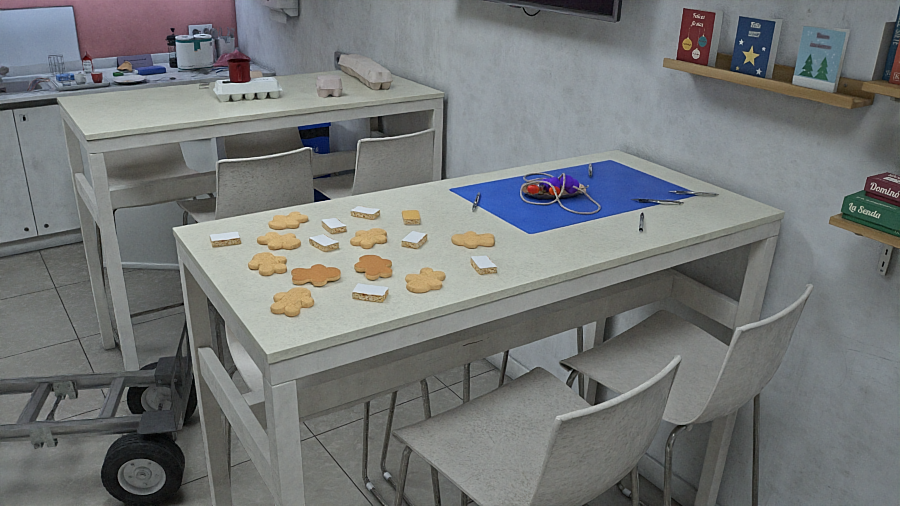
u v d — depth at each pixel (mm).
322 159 3199
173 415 2397
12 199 3972
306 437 2759
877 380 1847
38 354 3199
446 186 2003
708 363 1989
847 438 1949
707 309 2150
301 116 2768
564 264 1571
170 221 3910
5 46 4190
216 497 1966
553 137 2644
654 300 2225
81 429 2354
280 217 1729
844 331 1894
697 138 2142
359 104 2883
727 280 2163
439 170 3218
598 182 2071
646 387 1363
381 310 1363
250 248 1595
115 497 2363
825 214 1870
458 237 1655
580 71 2465
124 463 2315
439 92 3080
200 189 2941
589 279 1591
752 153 2005
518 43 2687
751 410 2189
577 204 1904
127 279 3884
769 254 1953
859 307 1847
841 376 1927
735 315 2069
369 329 1312
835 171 1824
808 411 2030
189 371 2617
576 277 1567
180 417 2401
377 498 2459
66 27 4340
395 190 1961
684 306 2318
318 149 3826
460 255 1596
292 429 1304
